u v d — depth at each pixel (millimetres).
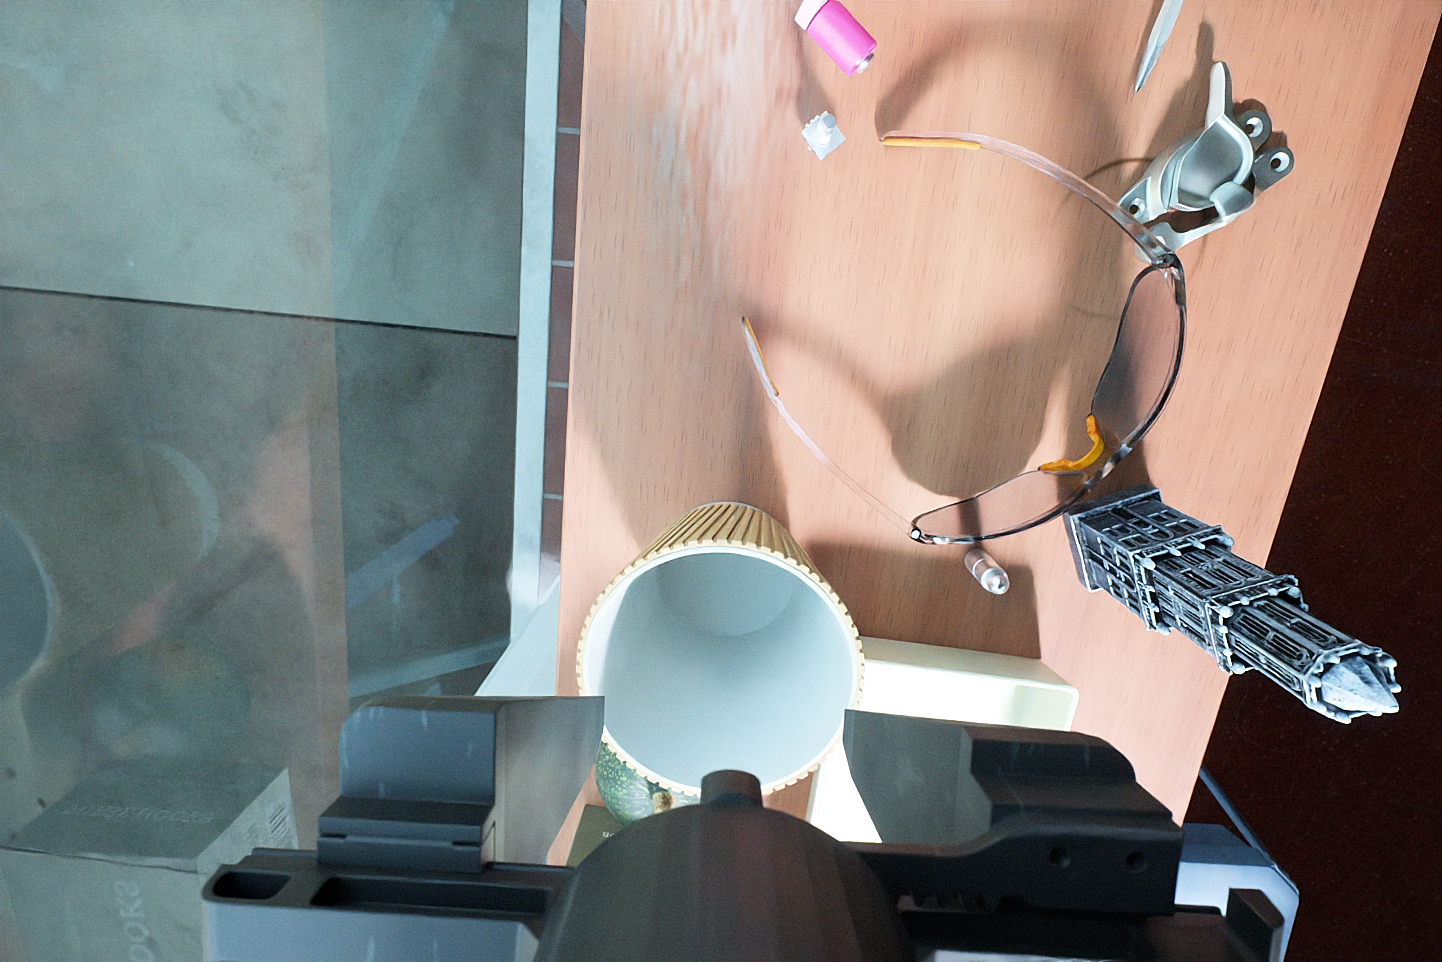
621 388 351
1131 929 121
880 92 311
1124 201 312
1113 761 129
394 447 1488
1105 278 323
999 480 350
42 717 1724
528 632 716
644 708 303
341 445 1495
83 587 1625
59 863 1836
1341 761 1519
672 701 318
